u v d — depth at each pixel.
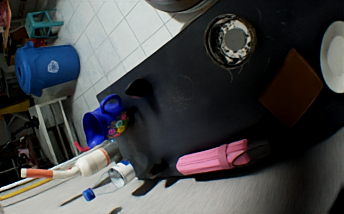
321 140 0.121
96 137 0.527
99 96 0.649
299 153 0.163
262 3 0.209
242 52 0.251
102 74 2.060
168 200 0.348
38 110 2.511
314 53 0.139
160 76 0.426
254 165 0.259
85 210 0.486
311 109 0.146
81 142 2.809
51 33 2.961
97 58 2.081
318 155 0.107
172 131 0.417
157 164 0.427
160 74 0.425
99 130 0.551
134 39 1.590
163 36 1.342
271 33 0.207
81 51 2.325
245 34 0.241
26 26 2.593
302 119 0.162
